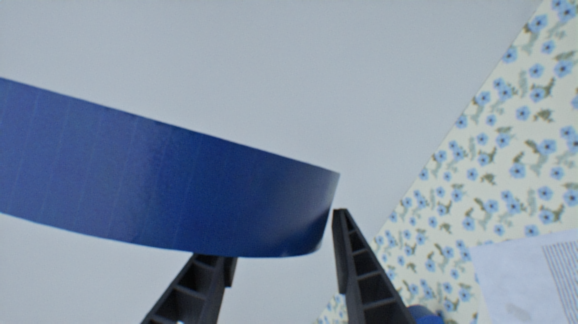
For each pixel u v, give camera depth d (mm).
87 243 373
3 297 378
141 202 71
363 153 454
